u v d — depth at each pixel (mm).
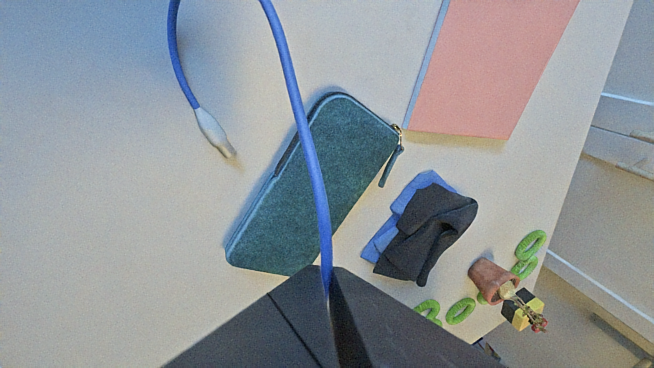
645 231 530
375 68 246
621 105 470
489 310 684
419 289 483
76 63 167
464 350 51
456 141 336
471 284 563
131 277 250
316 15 206
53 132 178
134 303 265
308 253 294
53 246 211
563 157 460
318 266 120
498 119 331
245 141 231
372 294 83
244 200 258
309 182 249
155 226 236
